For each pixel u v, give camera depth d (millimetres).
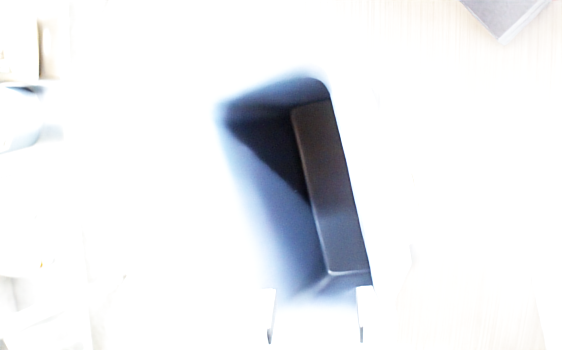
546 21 349
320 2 435
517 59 364
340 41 433
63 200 1666
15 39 1505
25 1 1610
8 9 1667
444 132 402
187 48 1572
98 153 1855
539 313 385
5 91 1561
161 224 1753
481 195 396
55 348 1773
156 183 1732
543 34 351
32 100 1627
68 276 1730
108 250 1922
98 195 1895
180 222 1707
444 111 399
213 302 555
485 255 401
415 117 412
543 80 357
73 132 1909
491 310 405
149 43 1645
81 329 1785
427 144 411
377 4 411
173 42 1595
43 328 1762
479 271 406
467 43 381
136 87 1705
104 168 1852
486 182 392
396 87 416
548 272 361
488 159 388
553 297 362
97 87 1801
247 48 479
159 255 1785
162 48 1621
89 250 1982
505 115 376
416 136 414
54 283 1785
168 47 1608
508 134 377
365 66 426
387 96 421
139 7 1642
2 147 1550
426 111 407
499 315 403
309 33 445
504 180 385
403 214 431
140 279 1859
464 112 392
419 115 410
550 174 366
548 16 347
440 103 400
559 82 352
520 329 395
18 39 1508
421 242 427
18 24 1503
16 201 1671
